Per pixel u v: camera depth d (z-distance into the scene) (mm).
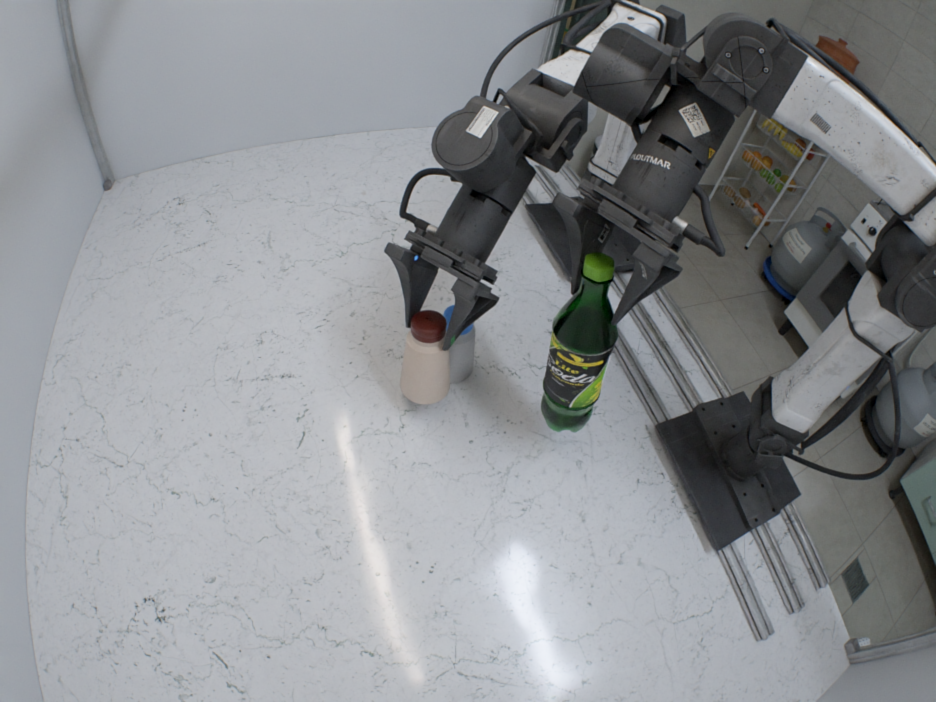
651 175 299
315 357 603
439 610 438
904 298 261
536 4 834
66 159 569
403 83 915
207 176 818
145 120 718
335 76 842
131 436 478
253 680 349
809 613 463
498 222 409
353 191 835
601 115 2000
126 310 590
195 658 345
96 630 321
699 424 599
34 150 450
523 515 519
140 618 351
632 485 562
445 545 484
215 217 743
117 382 517
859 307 327
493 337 672
